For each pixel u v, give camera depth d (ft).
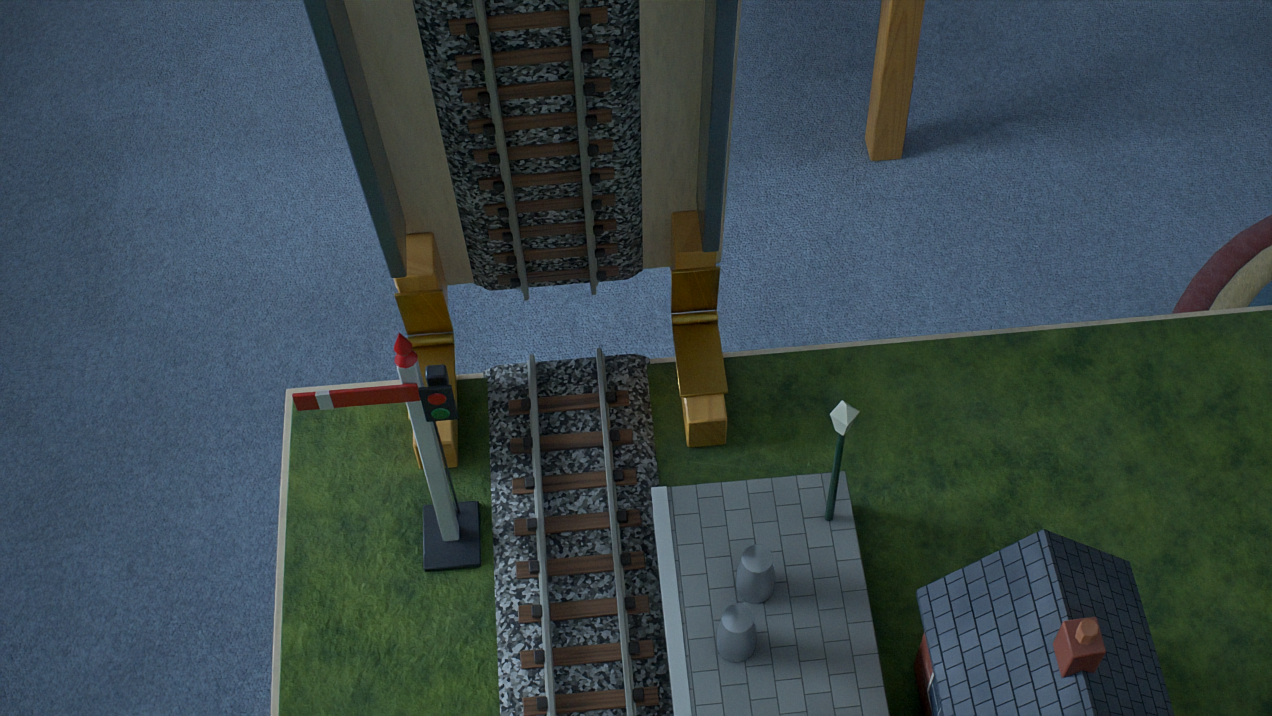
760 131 6.816
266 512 5.655
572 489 2.460
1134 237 6.429
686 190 2.377
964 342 2.644
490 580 2.375
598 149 2.198
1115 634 1.994
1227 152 6.734
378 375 6.033
